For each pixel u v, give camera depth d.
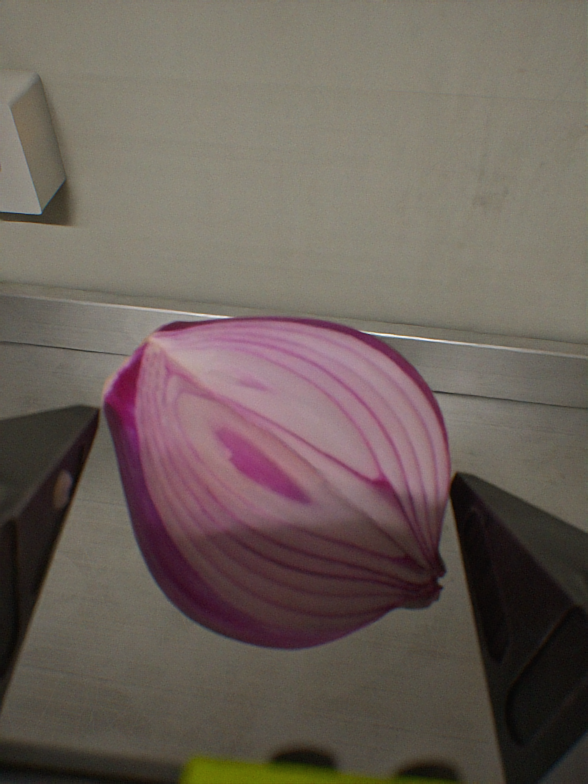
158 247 0.495
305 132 0.407
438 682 0.382
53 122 0.429
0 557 0.077
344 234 0.460
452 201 0.427
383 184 0.426
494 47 0.352
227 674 0.385
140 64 0.390
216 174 0.440
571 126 0.378
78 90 0.409
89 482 0.477
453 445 0.502
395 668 0.388
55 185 0.444
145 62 0.389
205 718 0.368
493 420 0.519
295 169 0.428
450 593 0.420
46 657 0.391
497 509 0.117
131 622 0.406
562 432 0.511
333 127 0.402
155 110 0.411
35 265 0.529
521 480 0.480
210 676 0.384
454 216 0.435
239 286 0.512
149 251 0.499
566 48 0.347
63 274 0.531
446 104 0.380
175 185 0.451
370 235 0.457
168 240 0.488
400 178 0.421
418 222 0.443
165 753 0.356
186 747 0.358
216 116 0.408
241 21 0.363
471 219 0.435
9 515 0.077
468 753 0.356
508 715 0.099
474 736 0.362
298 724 0.366
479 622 0.112
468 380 0.522
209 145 0.424
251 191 0.445
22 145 0.395
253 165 0.430
